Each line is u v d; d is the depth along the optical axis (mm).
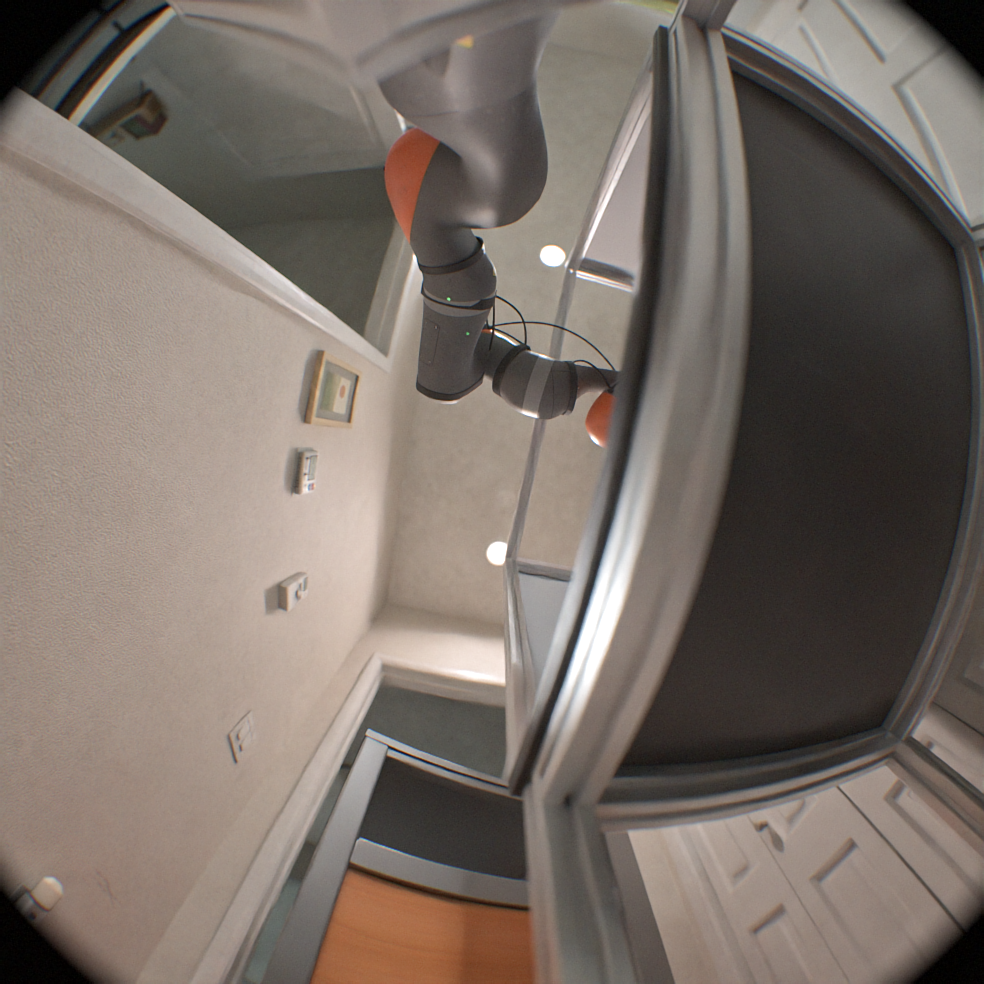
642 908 344
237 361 579
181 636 507
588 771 212
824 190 189
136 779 312
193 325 434
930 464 225
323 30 53
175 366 422
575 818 200
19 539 179
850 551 234
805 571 236
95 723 262
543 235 2007
